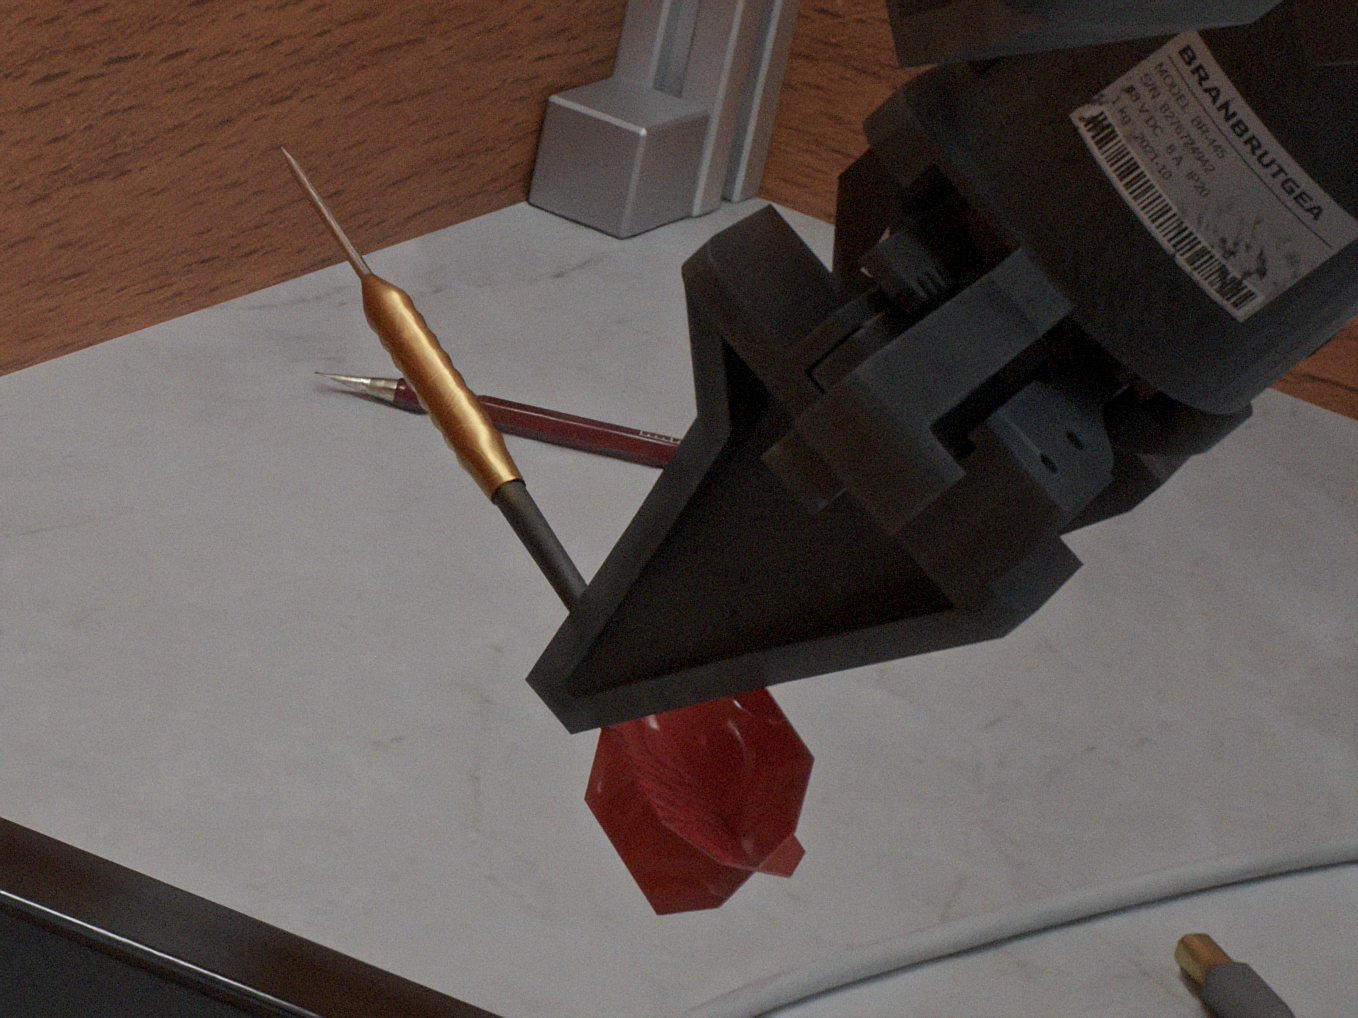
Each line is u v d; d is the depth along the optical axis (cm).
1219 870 89.0
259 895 83.1
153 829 85.0
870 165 55.9
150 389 107.0
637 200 122.7
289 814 86.5
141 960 69.2
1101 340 50.1
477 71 120.0
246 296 114.3
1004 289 49.9
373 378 108.2
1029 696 97.2
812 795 90.8
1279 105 48.2
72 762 87.2
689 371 113.8
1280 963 86.6
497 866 85.6
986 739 94.7
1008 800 91.9
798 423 45.8
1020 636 100.4
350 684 92.6
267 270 114.8
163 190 109.1
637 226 123.3
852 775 92.0
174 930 70.1
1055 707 96.8
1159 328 49.9
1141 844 90.8
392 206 119.0
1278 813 93.3
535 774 89.8
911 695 96.3
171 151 108.8
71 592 95.0
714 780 56.5
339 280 116.5
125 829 84.8
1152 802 92.9
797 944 84.4
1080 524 55.7
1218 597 104.4
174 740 88.8
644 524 53.8
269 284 115.2
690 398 111.9
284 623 95.1
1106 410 52.7
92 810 85.4
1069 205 49.7
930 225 51.6
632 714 55.4
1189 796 93.4
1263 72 48.2
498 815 87.8
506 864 85.8
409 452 105.6
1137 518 108.6
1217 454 113.8
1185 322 49.8
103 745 88.2
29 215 104.7
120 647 92.7
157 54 106.6
